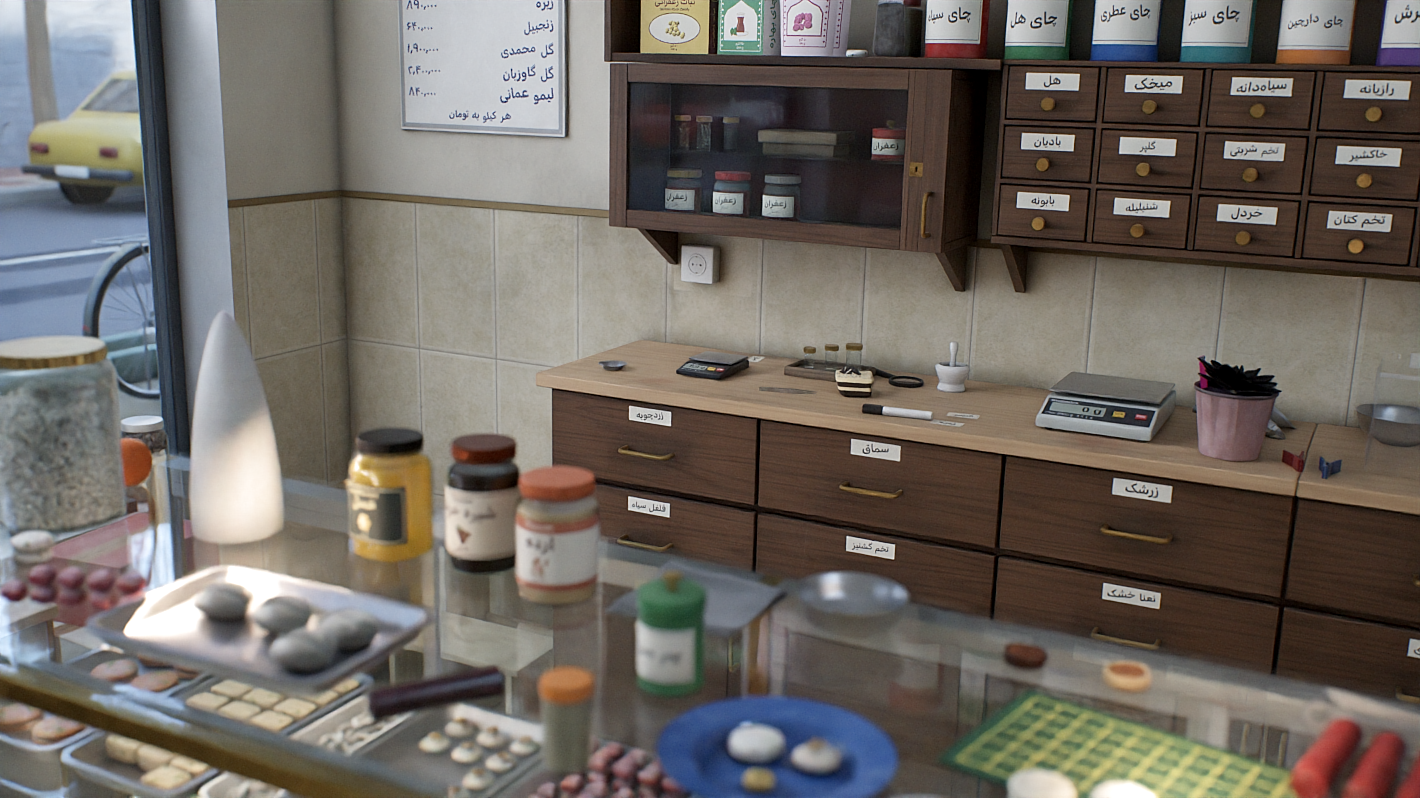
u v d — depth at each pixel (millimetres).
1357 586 2274
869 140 2952
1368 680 2295
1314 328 2632
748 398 2749
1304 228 2432
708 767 1143
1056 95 2577
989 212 2876
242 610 1415
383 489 1566
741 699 1225
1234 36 2447
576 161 3312
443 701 1230
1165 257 2727
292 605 1383
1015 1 2609
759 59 2824
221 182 3315
